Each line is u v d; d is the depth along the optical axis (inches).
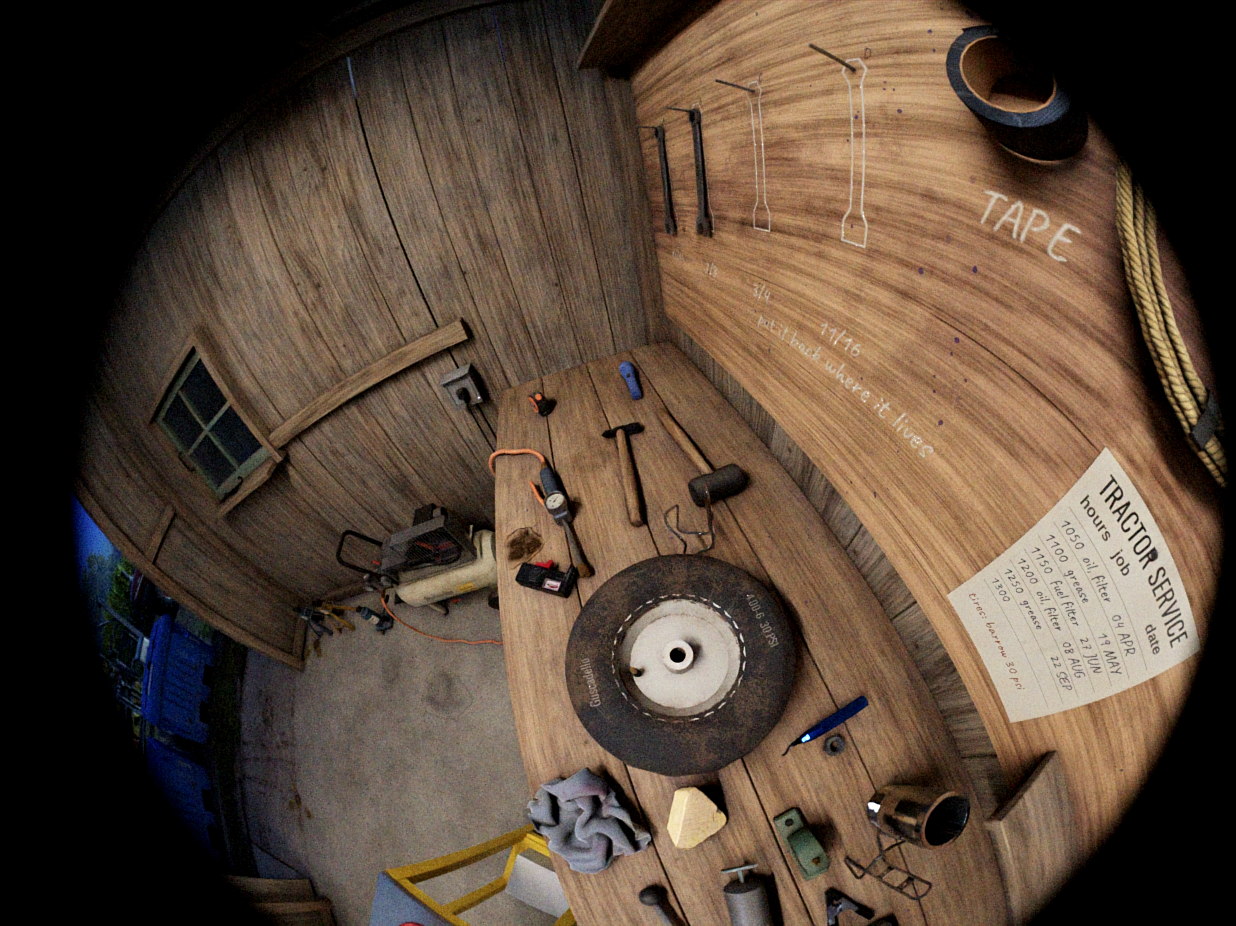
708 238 22.97
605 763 15.01
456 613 59.47
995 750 7.53
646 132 21.86
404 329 33.33
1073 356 3.91
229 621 32.24
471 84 14.30
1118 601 2.83
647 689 16.06
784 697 13.69
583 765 14.99
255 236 13.04
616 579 19.12
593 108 21.18
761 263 18.41
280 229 15.05
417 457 47.59
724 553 22.95
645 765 12.52
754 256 18.72
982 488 9.24
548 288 37.11
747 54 7.23
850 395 15.96
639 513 25.03
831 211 11.04
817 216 12.03
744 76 8.79
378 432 41.57
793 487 25.73
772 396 24.30
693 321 33.59
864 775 11.92
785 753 13.91
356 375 32.84
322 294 24.41
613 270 37.95
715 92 11.45
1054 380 4.93
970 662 10.42
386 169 18.07
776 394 23.63
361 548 56.15
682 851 11.07
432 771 38.24
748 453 28.77
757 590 17.40
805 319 17.03
